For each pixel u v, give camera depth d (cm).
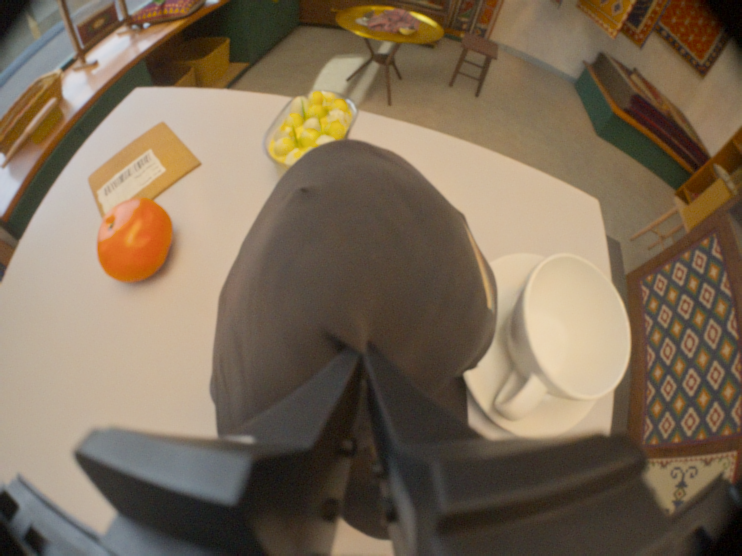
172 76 115.1
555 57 194.3
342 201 13.0
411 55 176.9
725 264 55.5
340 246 11.4
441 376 11.9
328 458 5.6
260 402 11.9
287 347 10.4
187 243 22.5
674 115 134.1
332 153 16.0
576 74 199.4
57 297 18.8
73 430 14.9
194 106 29.5
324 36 179.2
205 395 18.3
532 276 16.9
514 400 15.3
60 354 17.0
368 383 8.2
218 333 17.3
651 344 88.6
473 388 18.4
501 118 157.0
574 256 18.1
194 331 19.9
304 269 10.7
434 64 174.9
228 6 106.9
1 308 16.7
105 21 63.1
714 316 58.1
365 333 10.1
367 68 162.2
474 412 19.9
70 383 16.3
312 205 13.0
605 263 26.8
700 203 80.1
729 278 53.0
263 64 156.6
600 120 167.7
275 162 22.5
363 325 10.0
